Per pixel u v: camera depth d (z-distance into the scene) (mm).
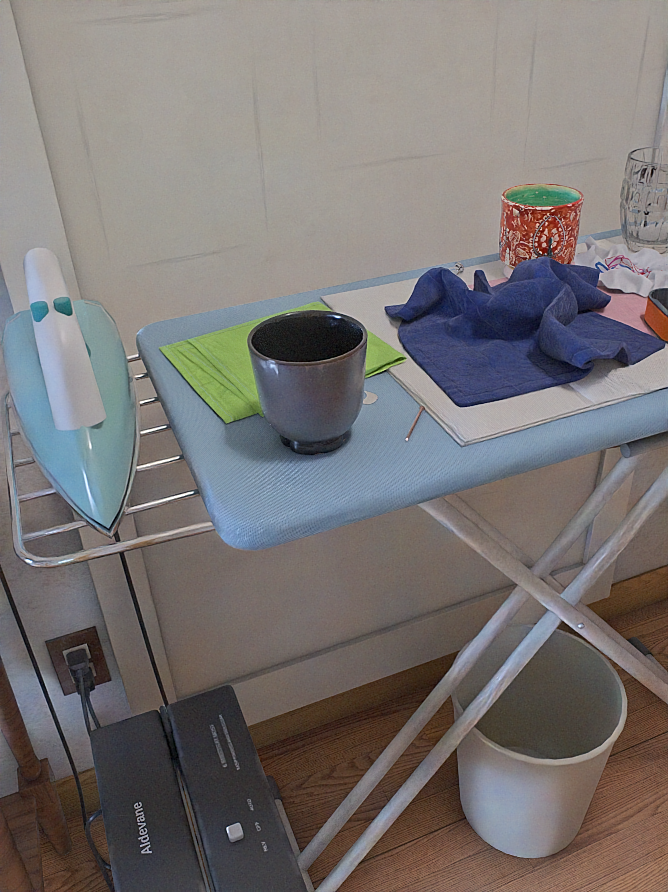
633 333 743
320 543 1193
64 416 570
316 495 575
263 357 563
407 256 999
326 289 889
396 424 649
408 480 587
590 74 966
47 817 1180
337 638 1316
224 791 929
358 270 983
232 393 699
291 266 947
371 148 910
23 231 805
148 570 1098
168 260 888
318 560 1210
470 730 1060
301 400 571
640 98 1009
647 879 1181
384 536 1236
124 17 754
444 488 596
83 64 761
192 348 774
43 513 1013
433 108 913
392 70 874
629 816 1263
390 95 887
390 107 894
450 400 669
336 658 1323
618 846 1224
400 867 1214
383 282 897
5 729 1072
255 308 855
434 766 1071
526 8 895
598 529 1411
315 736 1415
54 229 815
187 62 793
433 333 762
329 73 850
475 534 824
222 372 728
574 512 1381
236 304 946
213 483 594
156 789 936
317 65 841
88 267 859
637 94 1004
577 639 1210
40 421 617
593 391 670
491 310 722
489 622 1076
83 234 840
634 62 980
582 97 978
